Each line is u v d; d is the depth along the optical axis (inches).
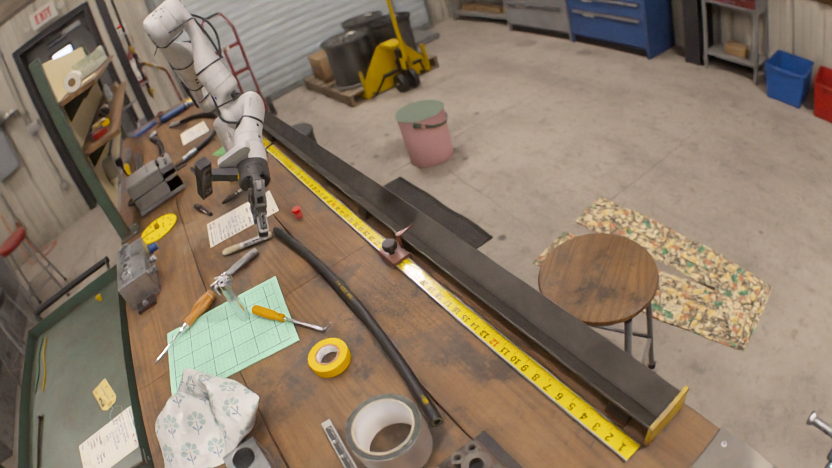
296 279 40.14
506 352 28.82
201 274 44.71
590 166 102.30
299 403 29.92
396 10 213.59
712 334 61.30
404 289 35.90
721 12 121.00
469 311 32.24
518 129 122.81
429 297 34.59
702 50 133.35
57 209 162.85
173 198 61.47
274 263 42.77
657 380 22.80
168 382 34.07
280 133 66.28
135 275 42.59
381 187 44.88
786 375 50.93
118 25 147.93
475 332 30.71
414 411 24.52
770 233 71.62
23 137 141.28
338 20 200.75
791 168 82.43
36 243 160.96
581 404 24.51
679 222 81.46
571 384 25.99
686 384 57.17
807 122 93.15
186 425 27.72
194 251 48.52
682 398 21.18
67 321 52.71
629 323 42.13
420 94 157.93
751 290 64.28
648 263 45.25
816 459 39.27
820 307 55.99
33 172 149.81
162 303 42.73
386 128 143.31
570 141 112.24
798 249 66.33
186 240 50.95
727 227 76.51
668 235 79.49
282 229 46.85
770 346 55.64
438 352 30.55
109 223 154.38
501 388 27.19
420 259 38.04
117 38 93.03
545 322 29.23
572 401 24.85
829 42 88.94
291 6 186.22
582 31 159.40
